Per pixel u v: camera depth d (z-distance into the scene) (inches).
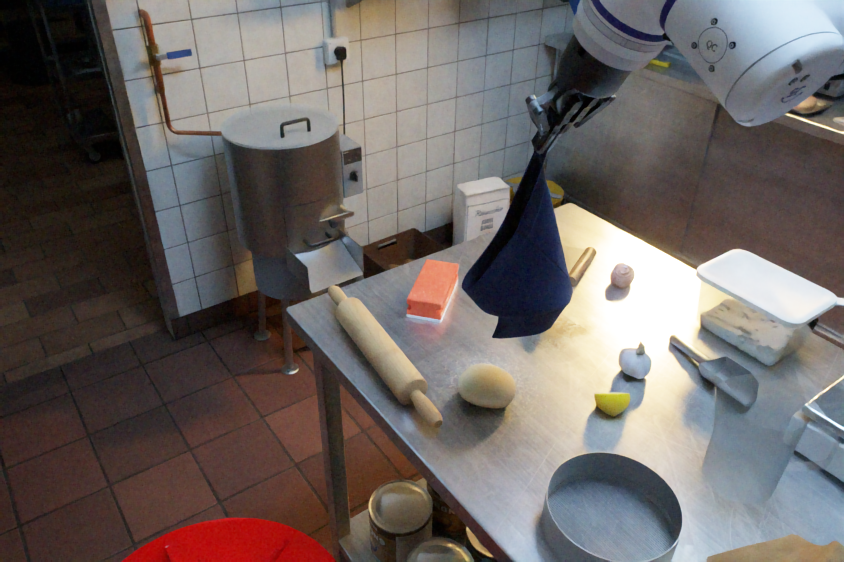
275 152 80.98
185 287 102.61
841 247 93.08
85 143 153.26
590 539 37.15
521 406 45.38
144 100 86.59
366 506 81.18
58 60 142.66
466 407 45.24
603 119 118.86
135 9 81.15
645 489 39.34
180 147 92.15
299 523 79.15
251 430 90.85
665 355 49.84
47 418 92.16
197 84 89.54
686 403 45.81
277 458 87.00
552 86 30.60
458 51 111.79
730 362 47.48
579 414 44.85
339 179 89.40
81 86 200.77
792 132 93.53
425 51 108.00
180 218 96.93
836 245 93.55
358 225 116.59
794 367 48.94
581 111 32.03
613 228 64.97
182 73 87.78
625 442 42.90
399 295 55.56
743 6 22.26
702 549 36.74
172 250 98.52
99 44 82.33
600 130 120.20
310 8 93.67
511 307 37.57
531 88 125.33
